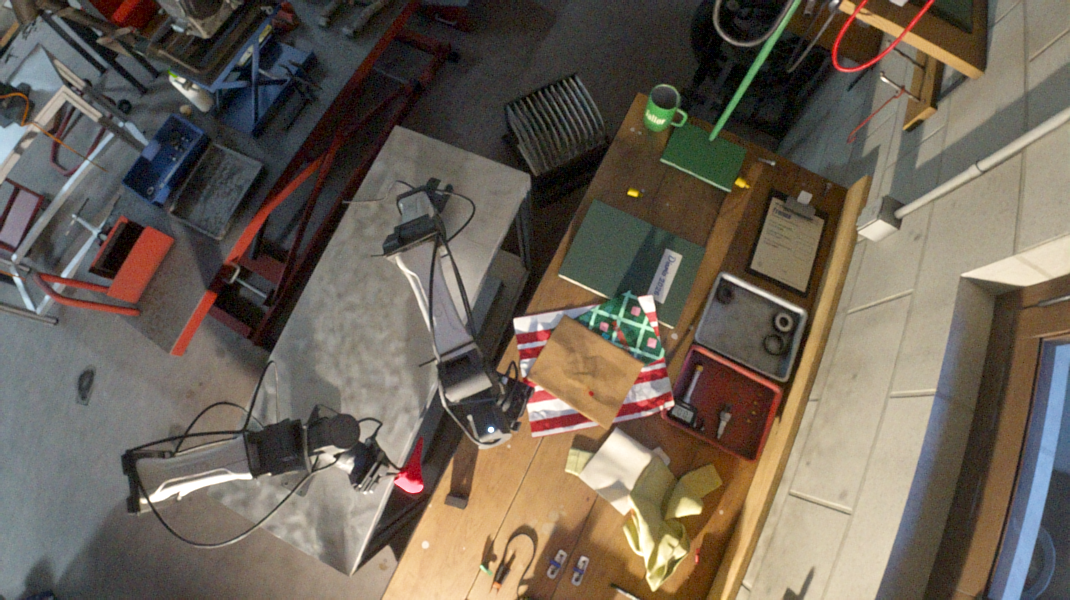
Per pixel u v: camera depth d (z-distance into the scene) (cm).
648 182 113.7
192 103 156.4
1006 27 72.4
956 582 49.0
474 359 67.0
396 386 100.8
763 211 112.4
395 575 89.9
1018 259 55.2
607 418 98.7
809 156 163.2
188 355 186.3
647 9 238.2
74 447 173.5
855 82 144.2
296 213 204.1
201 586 162.2
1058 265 51.8
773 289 107.3
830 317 97.5
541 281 106.7
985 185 66.0
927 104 89.7
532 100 194.6
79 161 211.0
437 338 67.0
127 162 210.6
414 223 79.1
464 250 109.2
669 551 90.0
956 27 78.0
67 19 160.8
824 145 152.0
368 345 103.0
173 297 137.2
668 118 111.8
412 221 78.5
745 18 235.8
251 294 194.0
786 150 198.8
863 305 88.4
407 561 90.7
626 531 92.0
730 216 111.8
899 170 95.6
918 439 59.2
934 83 90.3
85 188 206.7
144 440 176.2
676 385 97.2
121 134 169.4
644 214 111.4
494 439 70.1
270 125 153.8
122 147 213.0
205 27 119.1
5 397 177.0
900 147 99.1
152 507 56.2
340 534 92.5
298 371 101.1
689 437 98.3
